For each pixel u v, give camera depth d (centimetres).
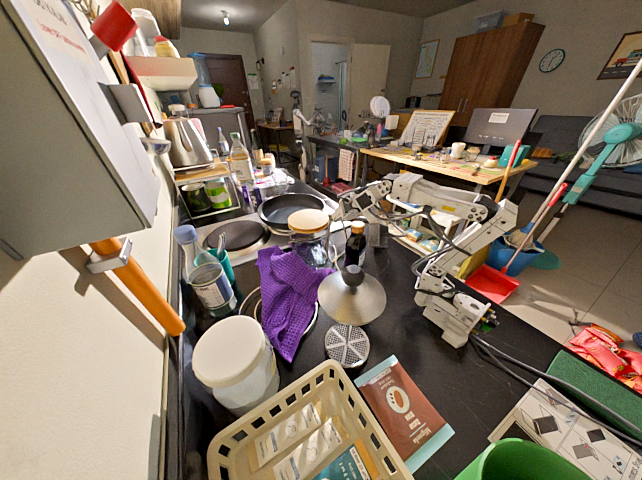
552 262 170.7
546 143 296.2
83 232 13.8
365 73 382.8
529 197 283.6
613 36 240.8
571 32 264.0
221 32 424.4
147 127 63.2
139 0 105.2
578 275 162.7
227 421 28.9
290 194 80.5
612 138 124.5
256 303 45.6
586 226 219.8
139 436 17.5
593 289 151.0
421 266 53.7
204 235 69.3
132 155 17.4
